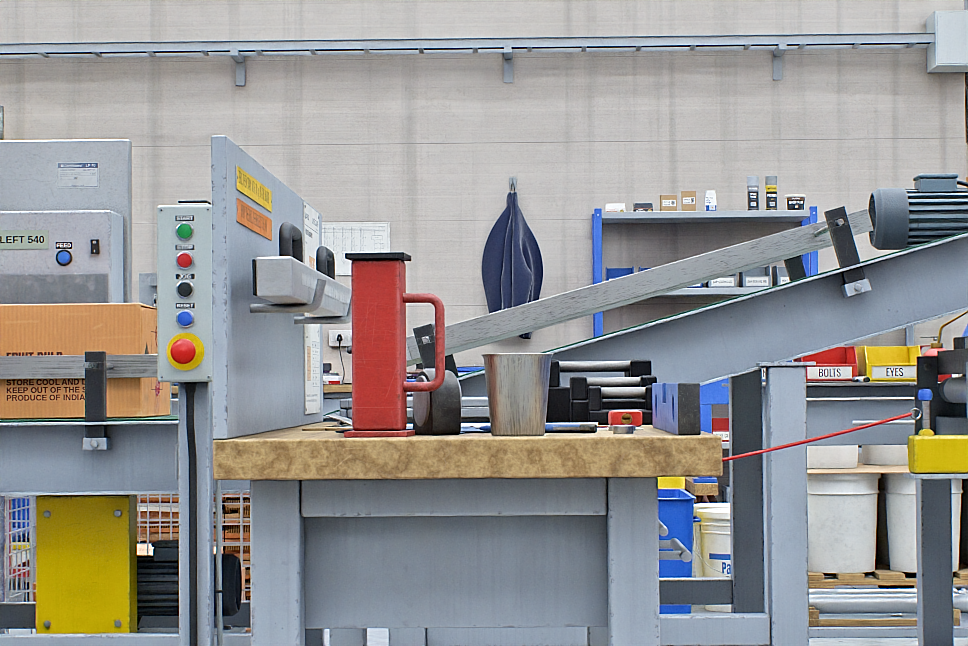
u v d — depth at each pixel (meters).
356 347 2.197
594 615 2.238
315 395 3.016
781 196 12.189
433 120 12.243
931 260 3.603
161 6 12.295
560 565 2.240
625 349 3.609
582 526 2.241
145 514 6.471
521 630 3.550
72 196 4.295
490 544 2.242
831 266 12.172
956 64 11.914
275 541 2.197
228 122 12.268
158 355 3.455
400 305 2.198
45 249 4.162
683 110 12.214
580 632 3.548
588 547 2.240
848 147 12.188
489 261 12.157
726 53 12.218
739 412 4.208
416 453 2.147
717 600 4.209
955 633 5.567
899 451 8.812
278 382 2.592
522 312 3.785
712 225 12.193
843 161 12.187
